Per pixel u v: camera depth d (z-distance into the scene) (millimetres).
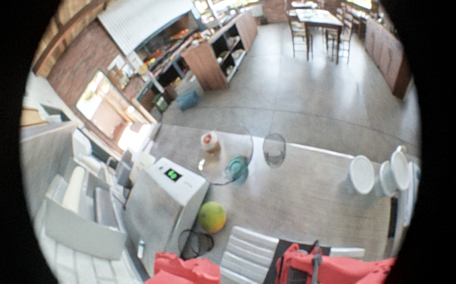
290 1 2371
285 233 238
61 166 221
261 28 3487
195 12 3193
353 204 166
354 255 88
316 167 272
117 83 1975
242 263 214
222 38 1897
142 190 380
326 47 1538
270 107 1584
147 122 2932
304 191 263
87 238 146
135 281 200
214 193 381
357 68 1042
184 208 307
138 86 2508
